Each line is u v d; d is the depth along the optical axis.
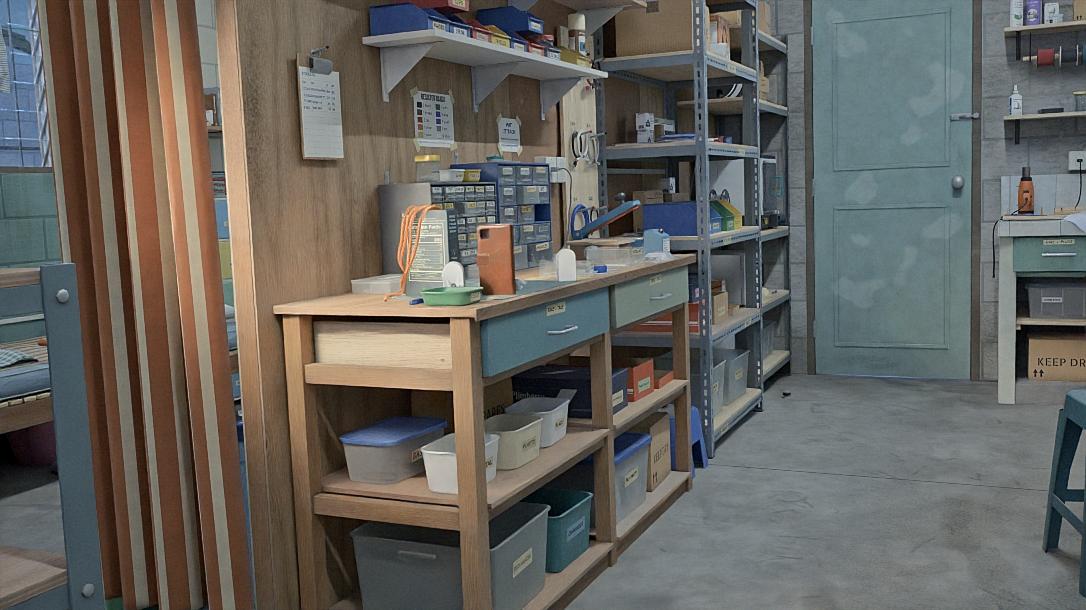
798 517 3.147
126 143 2.151
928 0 5.042
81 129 2.193
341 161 2.453
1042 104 4.885
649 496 3.185
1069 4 4.793
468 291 2.064
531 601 2.399
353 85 2.494
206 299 2.178
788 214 5.396
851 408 4.634
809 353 5.473
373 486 2.281
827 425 4.326
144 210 2.184
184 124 2.129
